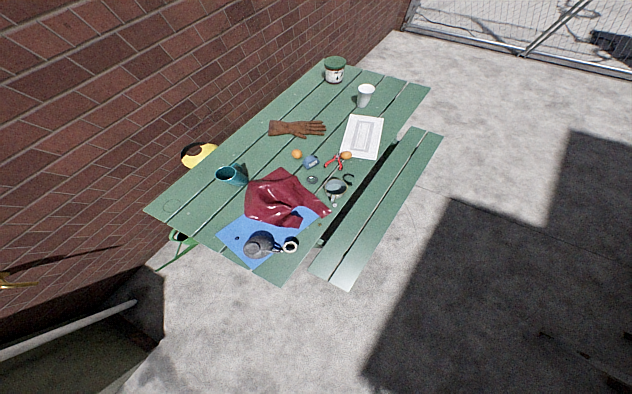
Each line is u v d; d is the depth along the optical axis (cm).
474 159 145.6
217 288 111.3
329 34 127.3
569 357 95.4
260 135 71.2
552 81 180.9
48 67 45.1
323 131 71.5
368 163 65.2
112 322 100.4
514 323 101.7
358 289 109.8
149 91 64.4
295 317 104.5
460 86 180.2
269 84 109.9
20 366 69.2
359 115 74.2
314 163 62.1
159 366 96.7
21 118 46.4
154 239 111.4
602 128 156.1
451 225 124.5
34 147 51.0
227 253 53.4
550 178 137.7
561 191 133.2
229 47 77.5
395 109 75.6
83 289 92.3
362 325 102.5
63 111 51.3
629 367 93.4
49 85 46.8
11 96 43.4
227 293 110.1
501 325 101.4
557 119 161.0
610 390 90.0
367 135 70.0
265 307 106.8
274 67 104.9
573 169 140.5
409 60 198.2
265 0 77.7
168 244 122.5
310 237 54.9
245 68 89.9
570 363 94.4
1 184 50.3
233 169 57.3
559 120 160.5
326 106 78.6
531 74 185.6
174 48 62.7
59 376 71.2
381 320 103.3
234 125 107.3
